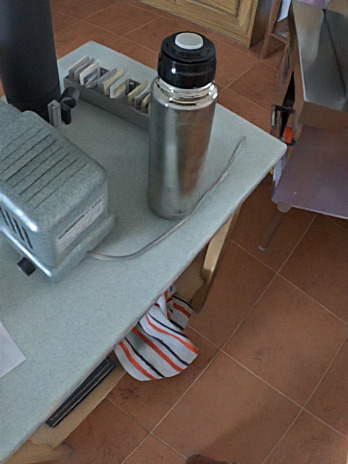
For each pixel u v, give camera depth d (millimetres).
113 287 491
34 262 448
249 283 1318
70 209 379
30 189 374
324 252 1391
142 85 604
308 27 938
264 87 1827
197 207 550
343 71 813
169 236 530
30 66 485
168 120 386
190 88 352
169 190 483
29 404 411
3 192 371
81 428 1055
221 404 1115
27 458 603
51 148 398
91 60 633
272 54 1989
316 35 919
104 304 479
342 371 1170
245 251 1377
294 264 1361
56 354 444
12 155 388
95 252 486
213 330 1232
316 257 1379
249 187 578
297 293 1307
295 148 899
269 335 1230
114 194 559
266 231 1273
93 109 642
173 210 517
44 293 481
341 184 966
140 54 1905
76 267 501
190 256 519
